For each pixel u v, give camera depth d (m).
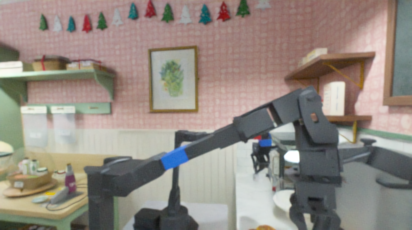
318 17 1.406
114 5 1.744
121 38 1.755
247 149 1.612
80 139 1.904
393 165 0.210
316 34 1.440
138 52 1.736
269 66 1.549
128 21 1.731
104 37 1.784
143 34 1.715
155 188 1.799
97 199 0.298
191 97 1.666
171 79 1.686
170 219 0.770
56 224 1.282
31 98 1.975
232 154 1.650
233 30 1.578
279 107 0.261
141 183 0.269
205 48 1.628
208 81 1.644
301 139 0.258
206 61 1.635
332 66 1.030
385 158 0.213
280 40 1.521
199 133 0.757
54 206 1.308
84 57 1.835
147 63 1.728
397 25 0.709
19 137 1.971
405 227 0.530
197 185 1.726
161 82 1.704
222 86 1.626
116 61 1.780
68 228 1.302
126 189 0.268
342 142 1.070
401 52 0.693
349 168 0.579
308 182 0.201
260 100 1.580
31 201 1.351
